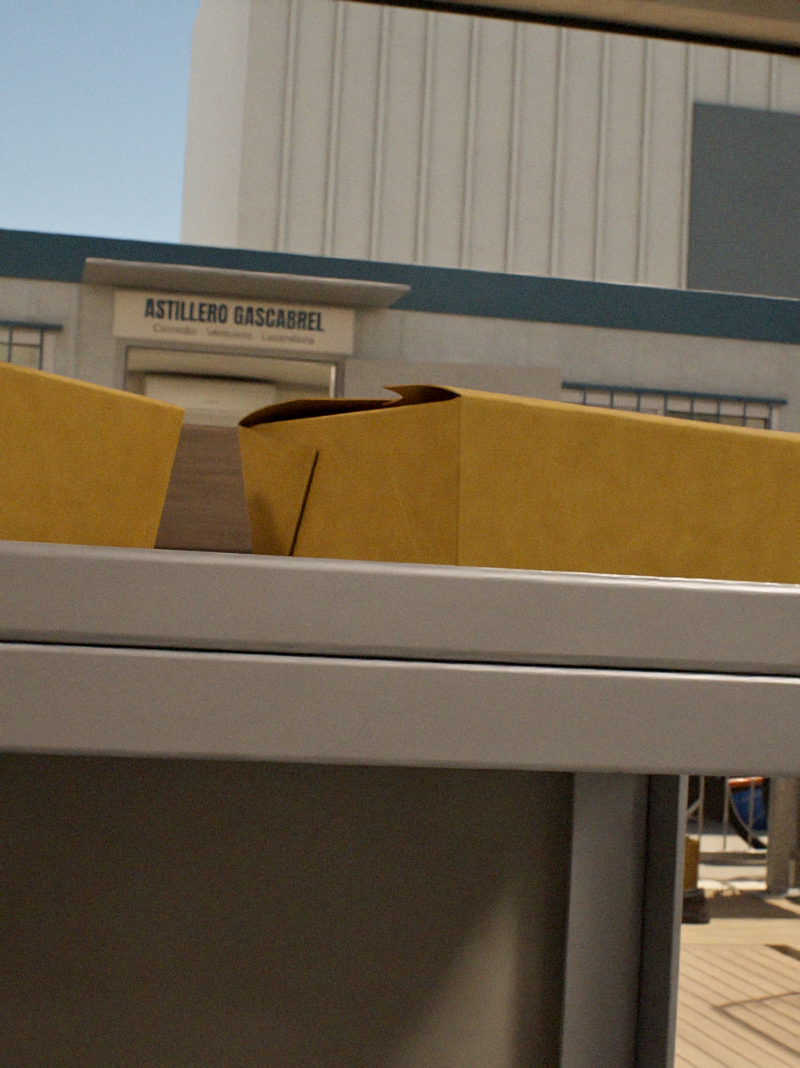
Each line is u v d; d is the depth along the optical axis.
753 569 0.491
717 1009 4.152
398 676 0.373
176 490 0.695
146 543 0.485
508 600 0.379
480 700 0.377
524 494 0.445
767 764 0.390
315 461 0.492
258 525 0.513
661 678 0.385
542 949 0.720
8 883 0.677
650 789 0.711
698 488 0.477
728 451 0.481
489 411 0.436
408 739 0.373
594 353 8.635
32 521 0.437
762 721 0.390
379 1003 0.705
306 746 0.369
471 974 0.714
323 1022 0.700
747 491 0.487
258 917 0.696
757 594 0.391
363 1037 0.704
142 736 0.362
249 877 0.696
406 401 0.488
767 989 4.414
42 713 0.358
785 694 0.391
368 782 0.707
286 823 0.700
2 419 0.420
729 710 0.388
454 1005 0.712
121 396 0.463
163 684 0.363
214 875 0.693
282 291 8.105
